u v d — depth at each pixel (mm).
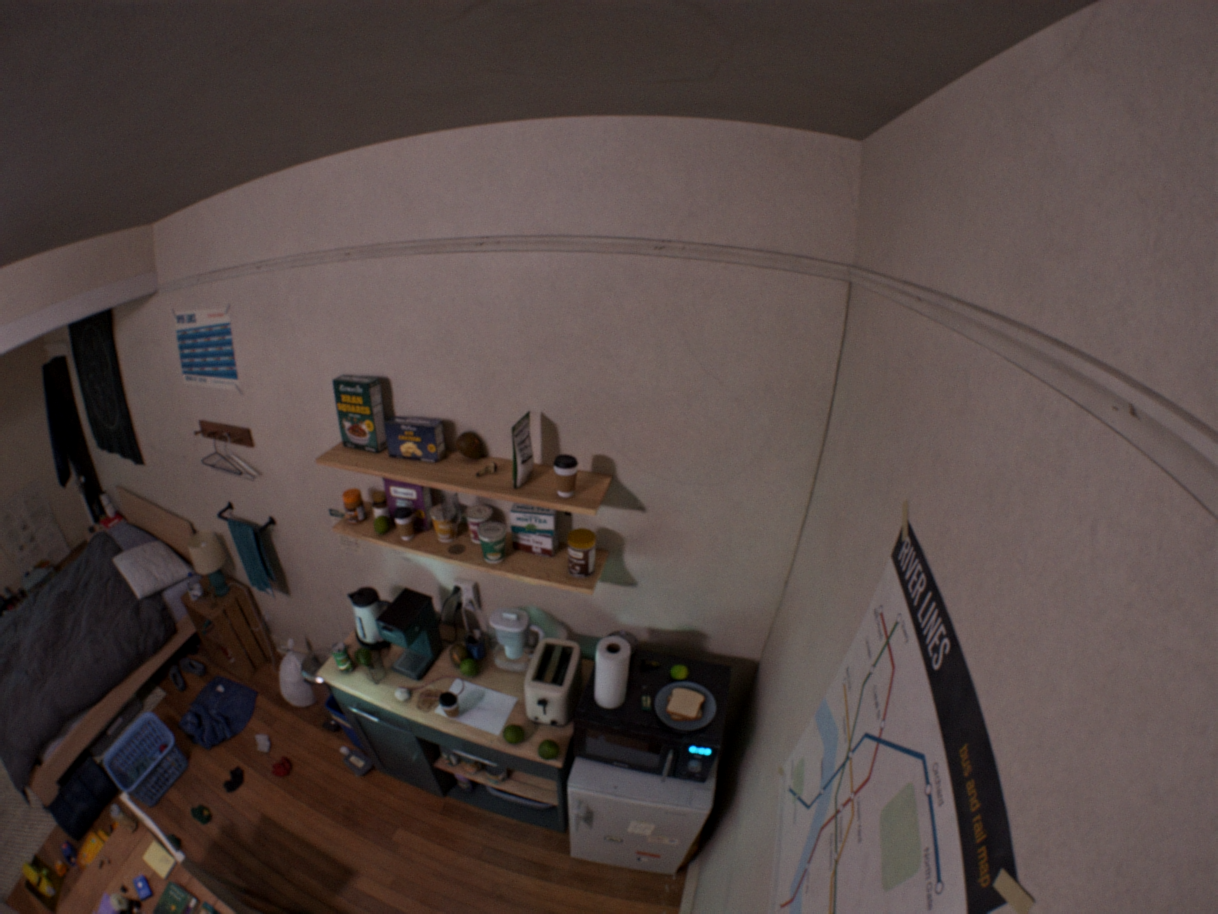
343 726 2077
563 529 1649
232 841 1442
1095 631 216
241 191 1379
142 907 571
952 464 529
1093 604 226
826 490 1208
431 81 706
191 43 278
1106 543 224
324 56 476
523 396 1475
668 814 1355
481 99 876
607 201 1174
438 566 1885
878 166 829
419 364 1515
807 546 1327
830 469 1195
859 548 869
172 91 379
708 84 737
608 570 1678
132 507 2652
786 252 1121
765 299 1187
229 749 1933
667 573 1624
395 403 1603
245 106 578
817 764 777
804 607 1223
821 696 890
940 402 580
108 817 1163
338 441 1748
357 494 1665
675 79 729
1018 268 365
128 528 2536
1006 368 404
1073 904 105
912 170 643
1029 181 312
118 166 571
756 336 1235
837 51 462
